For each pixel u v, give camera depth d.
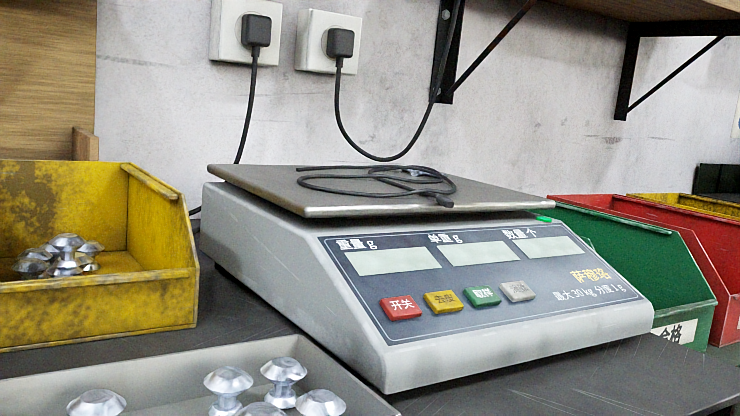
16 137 0.715
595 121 1.344
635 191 1.483
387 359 0.393
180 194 0.515
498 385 0.450
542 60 1.214
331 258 0.456
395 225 0.533
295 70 0.925
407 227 0.530
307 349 0.415
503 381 0.457
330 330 0.443
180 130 0.848
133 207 0.641
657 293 0.889
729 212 1.258
